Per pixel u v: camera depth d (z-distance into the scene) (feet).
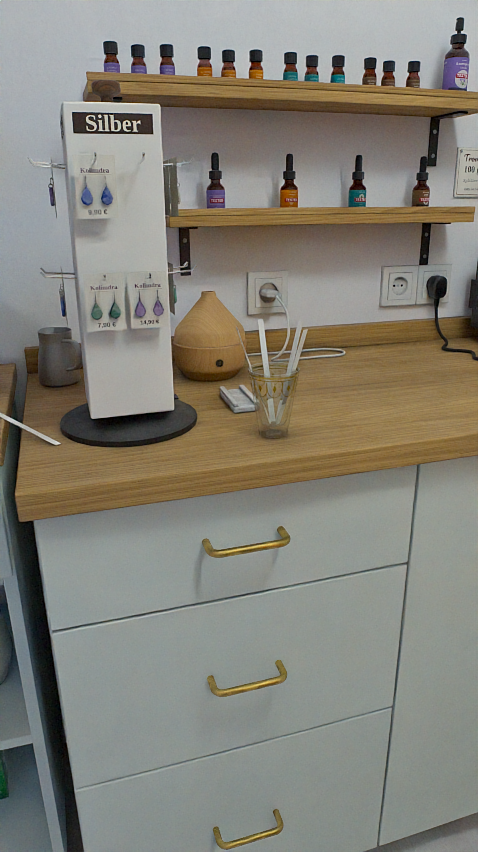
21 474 2.259
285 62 3.357
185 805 2.935
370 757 3.224
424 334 4.330
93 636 2.468
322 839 3.335
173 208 2.482
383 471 2.632
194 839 3.032
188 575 2.508
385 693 3.094
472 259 4.351
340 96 3.323
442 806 3.570
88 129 2.198
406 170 3.988
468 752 3.470
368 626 2.904
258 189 3.745
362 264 4.111
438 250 4.247
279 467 2.382
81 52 3.229
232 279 3.880
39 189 3.386
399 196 4.032
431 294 4.236
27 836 3.544
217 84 3.120
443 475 2.739
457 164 4.061
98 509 2.213
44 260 3.513
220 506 2.447
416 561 2.860
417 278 4.238
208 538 2.479
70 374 3.348
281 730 2.959
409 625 2.985
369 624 2.902
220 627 2.644
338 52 3.619
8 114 3.223
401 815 3.478
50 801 3.176
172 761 2.816
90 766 2.683
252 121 3.604
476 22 3.805
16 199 3.367
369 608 2.868
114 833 2.858
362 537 2.716
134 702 2.638
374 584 2.828
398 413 2.869
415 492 2.743
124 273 2.401
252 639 2.718
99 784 2.739
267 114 3.616
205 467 2.305
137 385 2.564
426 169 4.026
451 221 3.841
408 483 2.694
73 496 2.168
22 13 3.093
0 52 3.120
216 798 2.981
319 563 2.691
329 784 3.198
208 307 3.338
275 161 3.720
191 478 2.284
